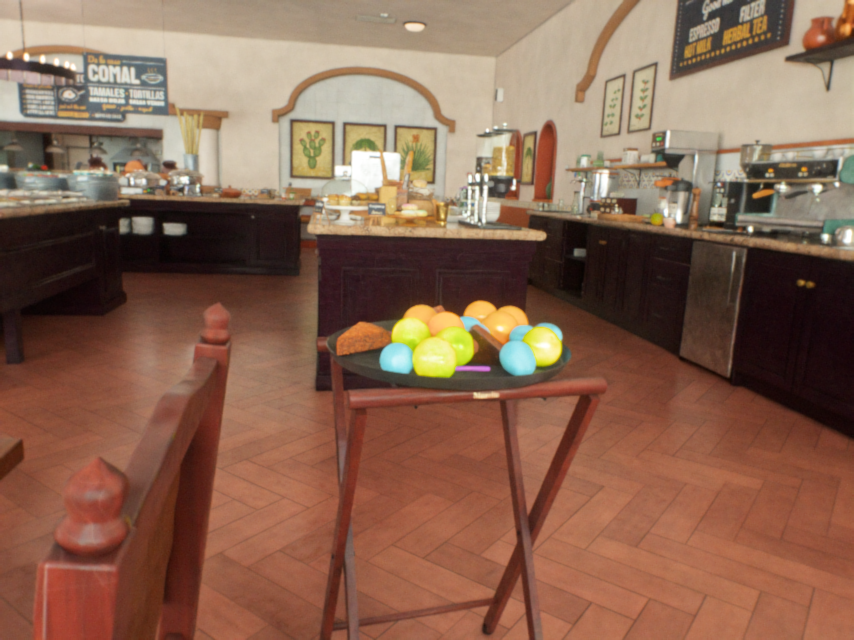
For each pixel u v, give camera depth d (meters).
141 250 8.218
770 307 3.696
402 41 11.111
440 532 2.176
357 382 3.638
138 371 3.835
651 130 6.367
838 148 3.431
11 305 3.776
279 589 1.834
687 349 4.526
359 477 2.562
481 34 10.379
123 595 0.312
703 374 4.298
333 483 2.501
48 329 4.773
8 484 2.383
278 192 11.896
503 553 2.065
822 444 3.127
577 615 1.776
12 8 9.990
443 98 12.036
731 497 2.525
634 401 3.666
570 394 1.161
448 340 1.158
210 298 6.301
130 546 0.314
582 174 8.011
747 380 4.020
